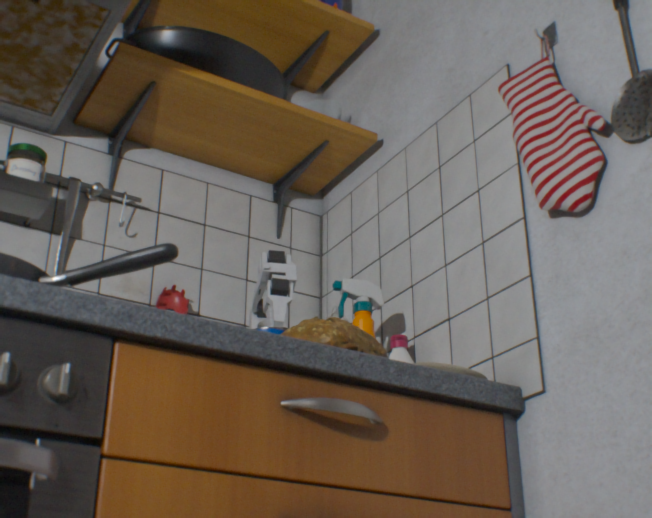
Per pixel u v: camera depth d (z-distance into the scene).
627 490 1.161
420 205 1.729
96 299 1.060
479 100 1.640
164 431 1.062
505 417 1.359
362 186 1.943
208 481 1.067
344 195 2.017
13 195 1.577
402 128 1.865
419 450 1.247
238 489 1.083
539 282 1.397
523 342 1.389
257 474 1.105
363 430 1.211
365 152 1.979
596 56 1.404
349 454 1.185
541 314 1.376
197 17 1.977
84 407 1.022
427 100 1.806
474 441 1.305
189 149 1.916
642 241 1.236
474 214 1.573
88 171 1.804
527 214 1.459
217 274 1.871
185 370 1.107
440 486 1.243
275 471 1.118
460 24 1.765
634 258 1.242
